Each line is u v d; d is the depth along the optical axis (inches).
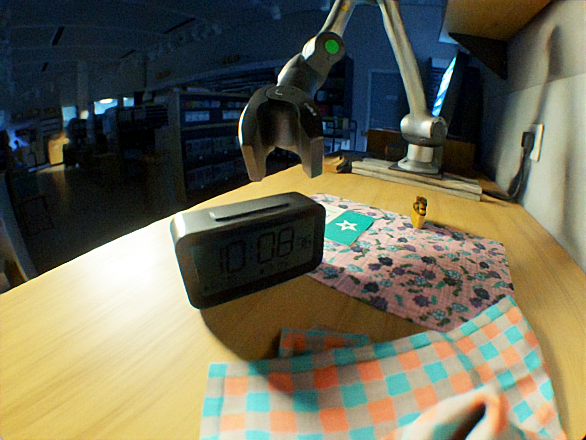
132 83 296.46
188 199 112.28
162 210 90.53
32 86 192.54
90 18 117.30
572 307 4.57
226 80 229.48
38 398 2.31
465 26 19.28
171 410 3.53
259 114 10.98
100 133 168.20
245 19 189.72
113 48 203.95
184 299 7.13
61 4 80.74
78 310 5.58
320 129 9.72
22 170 99.49
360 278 8.41
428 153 19.94
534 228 11.56
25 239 62.04
